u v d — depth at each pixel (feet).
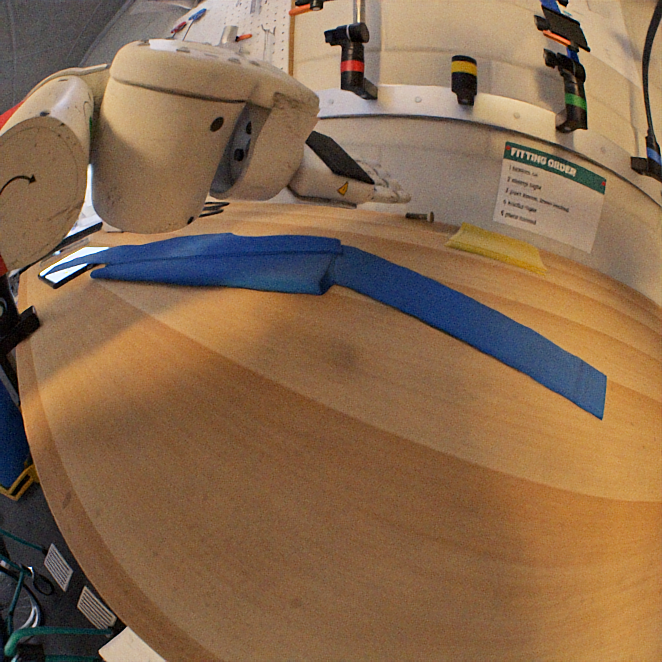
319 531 0.227
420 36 0.869
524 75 0.741
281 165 0.448
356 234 1.120
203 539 0.206
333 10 0.900
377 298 0.613
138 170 0.274
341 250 0.872
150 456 0.277
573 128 0.672
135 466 0.261
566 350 0.468
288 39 1.105
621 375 0.387
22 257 0.192
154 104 0.204
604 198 0.878
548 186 1.053
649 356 0.433
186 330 0.509
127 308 0.590
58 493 0.188
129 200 0.308
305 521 0.235
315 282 0.612
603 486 0.209
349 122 1.411
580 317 0.598
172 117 0.233
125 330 0.506
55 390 0.335
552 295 0.708
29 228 0.176
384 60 1.069
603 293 0.793
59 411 0.300
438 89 1.024
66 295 0.688
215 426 0.328
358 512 0.244
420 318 0.548
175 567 0.174
